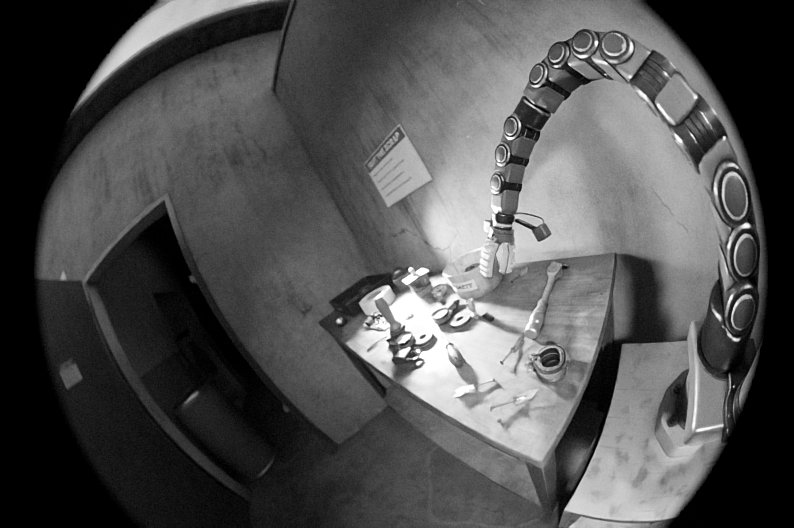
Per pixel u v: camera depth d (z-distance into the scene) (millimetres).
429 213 874
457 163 646
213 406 1193
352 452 1249
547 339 344
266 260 1242
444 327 582
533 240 595
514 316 460
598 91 233
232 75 1008
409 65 515
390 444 1208
